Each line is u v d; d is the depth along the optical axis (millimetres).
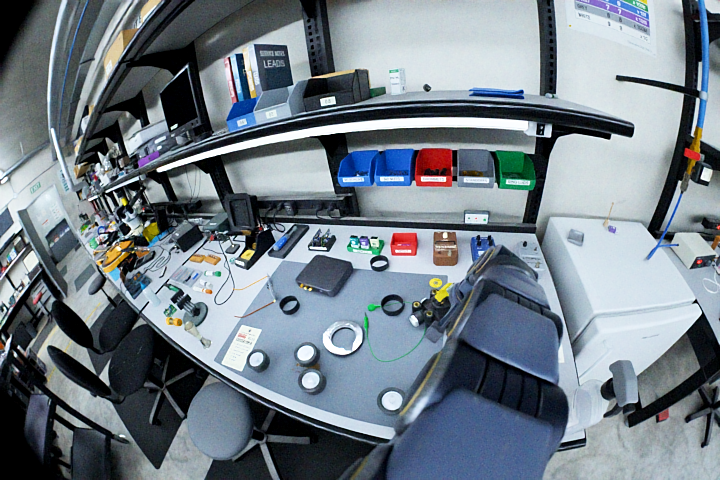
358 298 667
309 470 700
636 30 370
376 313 618
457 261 735
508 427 53
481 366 75
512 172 726
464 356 78
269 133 419
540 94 601
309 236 961
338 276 700
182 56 645
